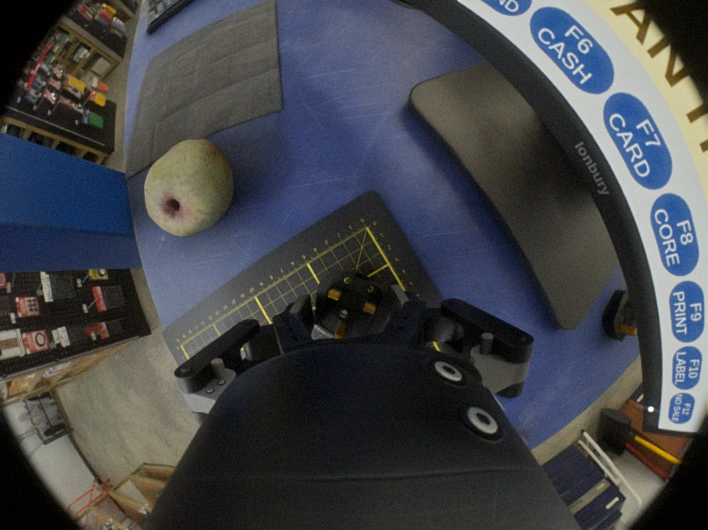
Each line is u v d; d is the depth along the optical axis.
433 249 0.190
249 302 0.197
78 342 0.718
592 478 0.681
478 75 0.170
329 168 0.195
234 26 0.202
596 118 0.070
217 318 0.200
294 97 0.197
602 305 0.176
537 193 0.168
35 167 0.081
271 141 0.199
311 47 0.197
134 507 0.716
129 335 1.110
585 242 0.164
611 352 0.174
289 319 0.128
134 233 0.217
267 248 0.199
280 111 0.198
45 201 0.097
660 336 0.073
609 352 0.175
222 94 0.202
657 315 0.074
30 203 0.079
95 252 0.183
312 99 0.196
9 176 0.050
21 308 0.360
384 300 0.170
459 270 0.189
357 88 0.194
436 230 0.190
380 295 0.170
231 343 0.103
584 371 0.178
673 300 0.061
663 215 0.057
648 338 0.084
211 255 0.203
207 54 0.205
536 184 0.168
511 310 0.185
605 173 0.082
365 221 0.191
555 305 0.167
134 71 0.218
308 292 0.194
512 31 0.075
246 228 0.200
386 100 0.192
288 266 0.195
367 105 0.193
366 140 0.193
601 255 0.162
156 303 0.208
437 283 0.190
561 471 0.932
